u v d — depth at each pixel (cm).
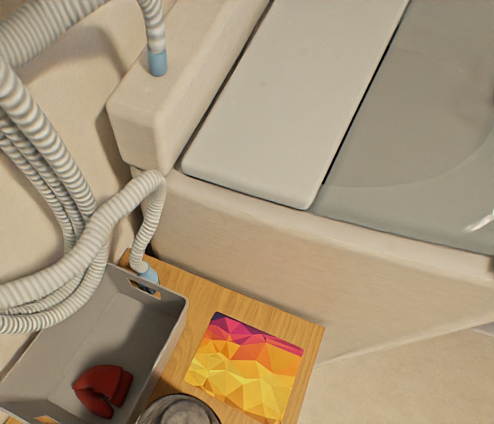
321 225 34.1
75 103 35.1
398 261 32.1
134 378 47.6
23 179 32.3
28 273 38.1
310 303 46.9
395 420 114.6
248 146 36.7
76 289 35.9
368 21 43.0
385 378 120.5
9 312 30.5
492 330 125.7
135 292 49.5
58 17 25.1
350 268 35.5
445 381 119.3
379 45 41.1
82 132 37.4
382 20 42.8
